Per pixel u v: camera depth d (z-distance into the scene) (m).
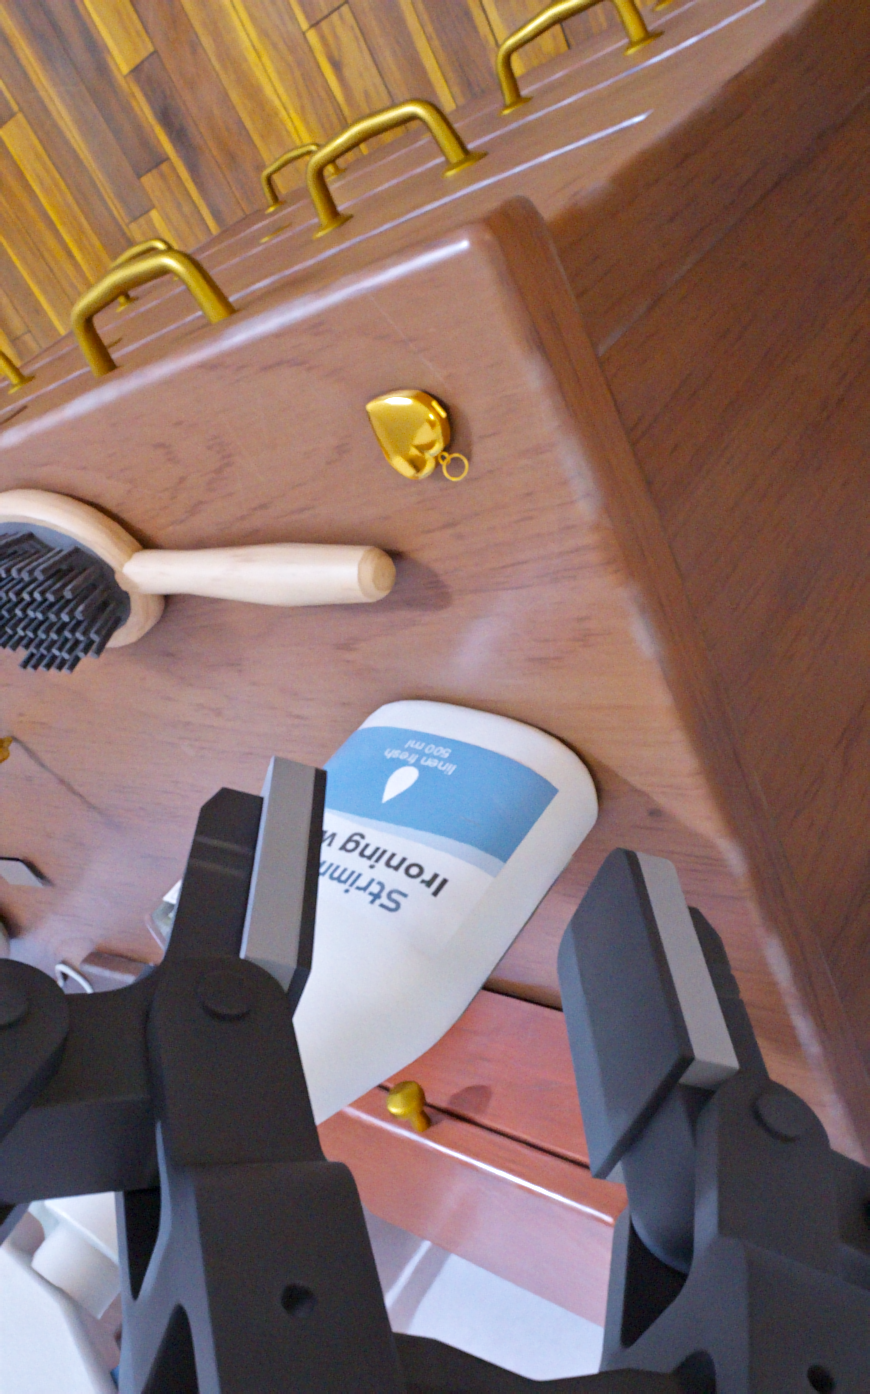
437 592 0.315
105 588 0.384
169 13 1.191
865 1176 0.113
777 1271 0.086
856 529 0.389
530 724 0.333
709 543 0.322
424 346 0.256
